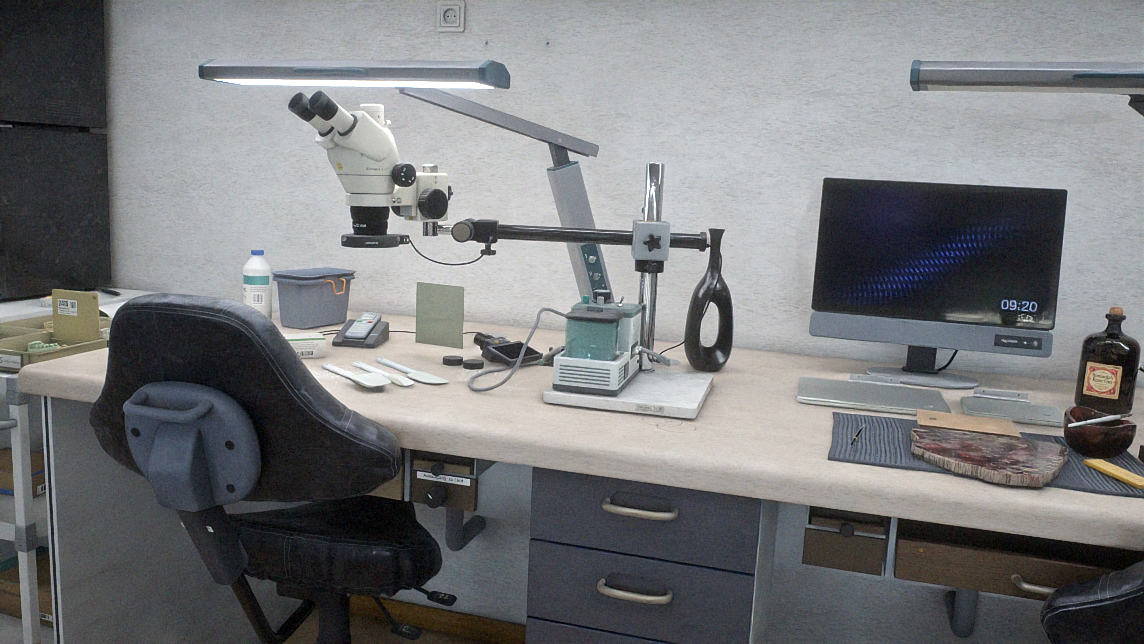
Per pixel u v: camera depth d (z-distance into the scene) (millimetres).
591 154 2114
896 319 2026
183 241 2801
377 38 2524
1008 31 2080
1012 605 2257
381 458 1395
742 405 1750
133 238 2854
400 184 1745
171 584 2191
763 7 2225
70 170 2650
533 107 2425
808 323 2302
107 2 2758
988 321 1971
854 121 2203
